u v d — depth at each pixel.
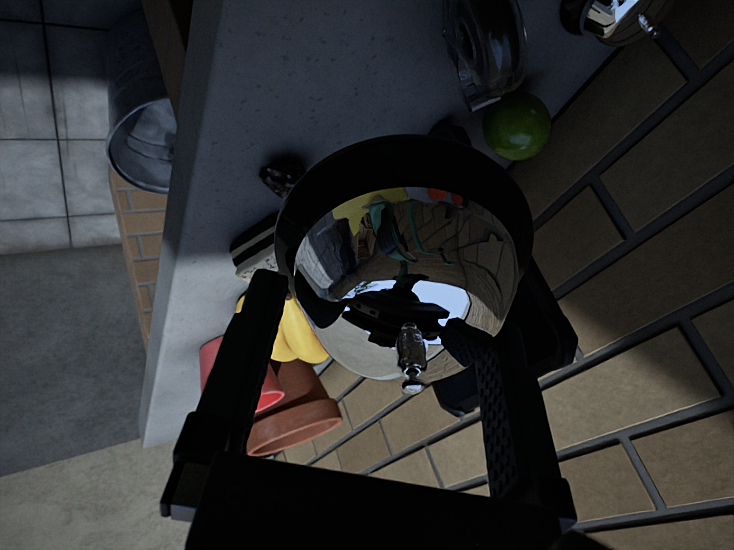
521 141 0.409
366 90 0.373
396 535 0.102
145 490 1.287
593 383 0.513
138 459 1.314
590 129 0.478
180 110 0.392
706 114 0.393
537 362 0.376
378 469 0.935
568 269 0.519
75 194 1.322
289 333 0.567
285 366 0.789
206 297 0.574
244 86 0.328
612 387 0.494
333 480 0.107
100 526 1.215
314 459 1.199
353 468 1.019
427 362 0.145
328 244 0.137
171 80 0.577
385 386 0.866
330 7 0.300
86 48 0.988
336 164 0.143
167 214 0.495
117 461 1.293
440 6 0.329
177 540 1.263
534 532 0.109
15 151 1.138
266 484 0.103
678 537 0.459
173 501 0.103
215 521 0.095
